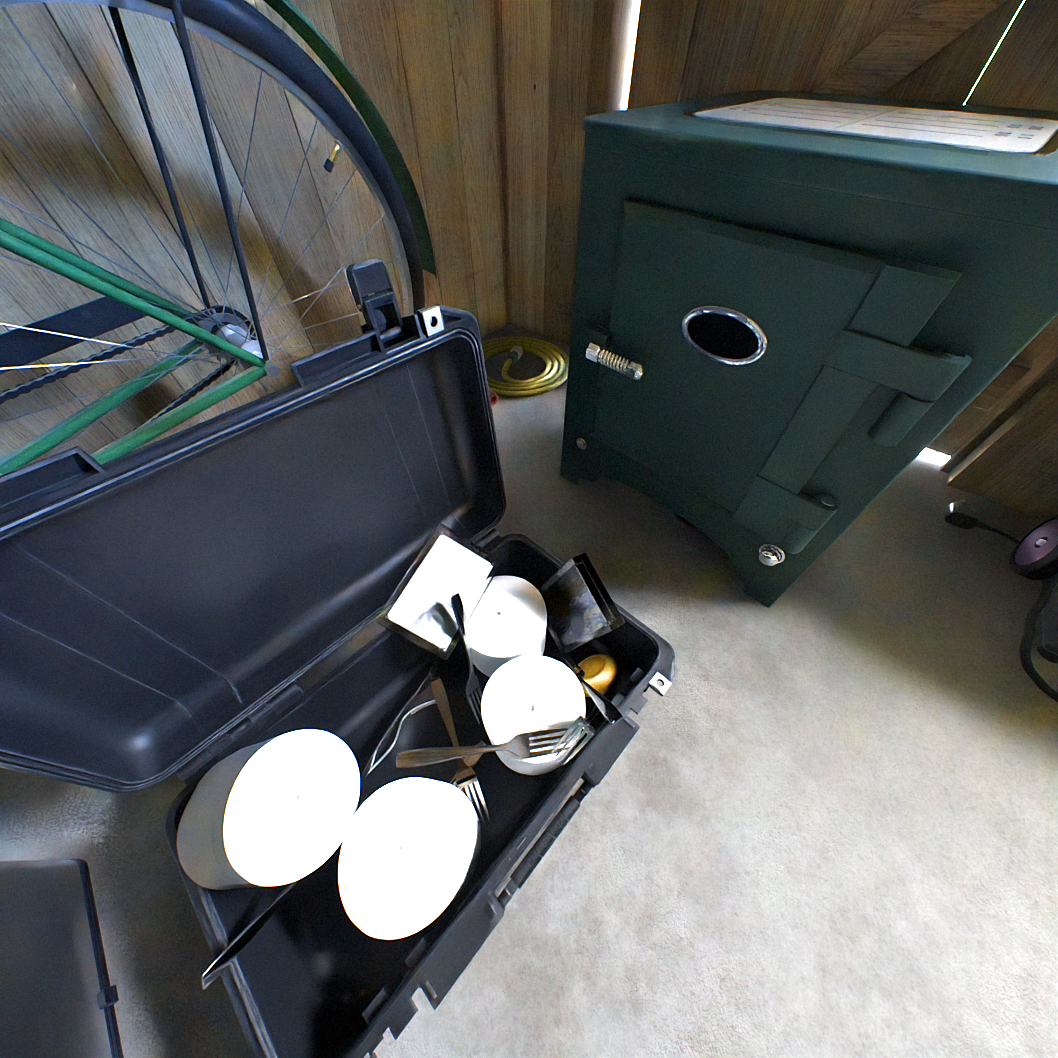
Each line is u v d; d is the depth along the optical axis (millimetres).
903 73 653
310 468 434
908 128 409
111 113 552
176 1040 410
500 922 464
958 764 566
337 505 479
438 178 954
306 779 413
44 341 468
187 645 430
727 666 651
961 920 467
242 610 456
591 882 486
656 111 510
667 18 786
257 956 381
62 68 507
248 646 484
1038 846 509
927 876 491
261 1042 328
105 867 493
